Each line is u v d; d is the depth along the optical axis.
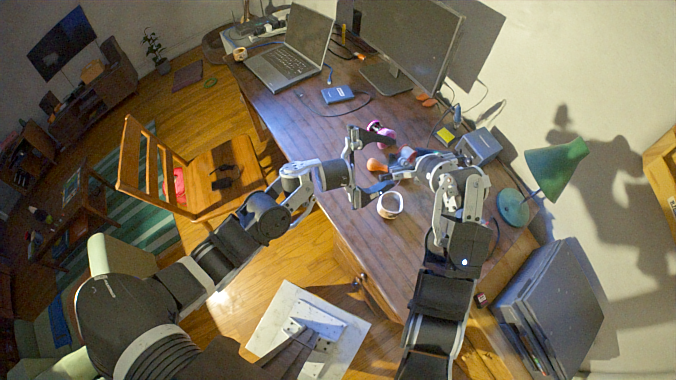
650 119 0.212
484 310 0.671
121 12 1.342
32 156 1.350
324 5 1.163
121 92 1.794
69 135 1.552
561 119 0.496
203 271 0.317
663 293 0.222
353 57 1.006
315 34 0.851
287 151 0.768
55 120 1.287
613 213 0.422
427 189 0.721
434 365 0.243
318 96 0.881
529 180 0.722
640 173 0.294
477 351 0.779
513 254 0.752
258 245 0.374
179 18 1.934
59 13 0.698
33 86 0.947
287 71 0.922
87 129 1.861
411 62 0.721
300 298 0.828
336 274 1.322
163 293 0.214
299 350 0.426
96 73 1.492
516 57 0.524
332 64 0.977
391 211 0.676
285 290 0.838
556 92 0.468
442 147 0.792
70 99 1.361
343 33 0.983
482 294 0.670
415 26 0.606
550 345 0.449
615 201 0.405
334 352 0.748
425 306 0.290
